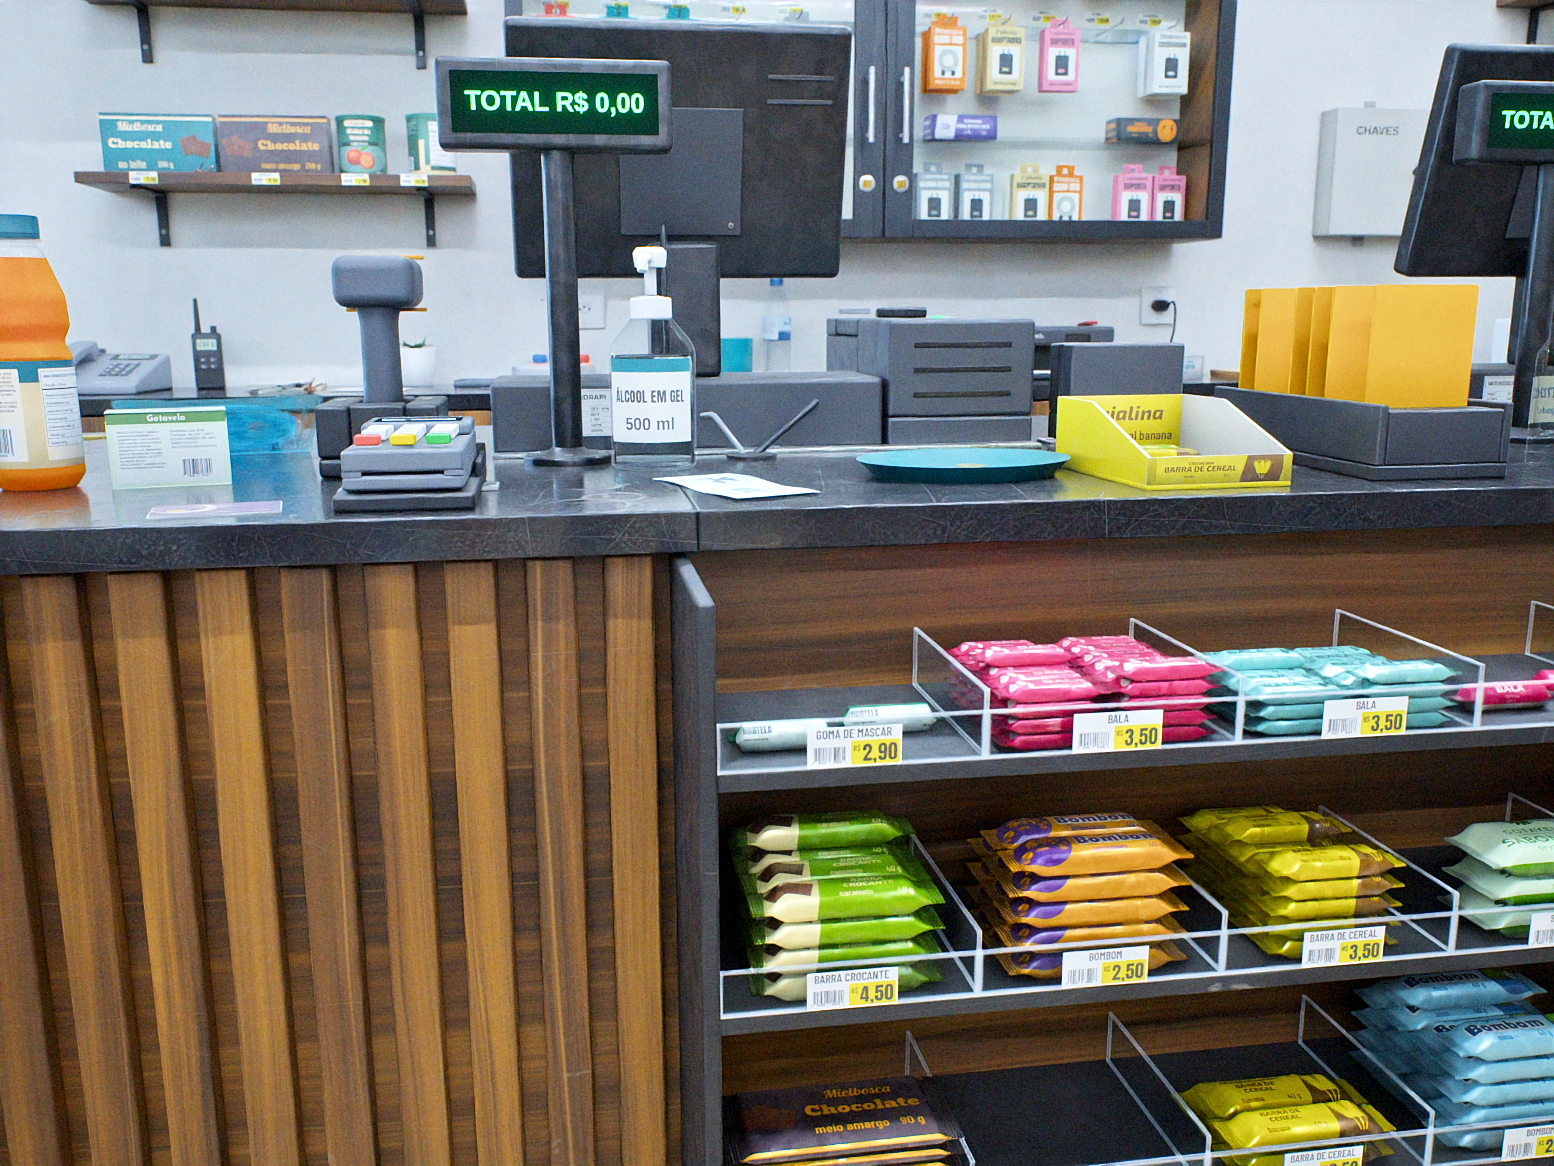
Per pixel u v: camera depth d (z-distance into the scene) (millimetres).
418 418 1051
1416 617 1075
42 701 897
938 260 3034
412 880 964
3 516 905
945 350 1309
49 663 892
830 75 1279
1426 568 1067
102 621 914
